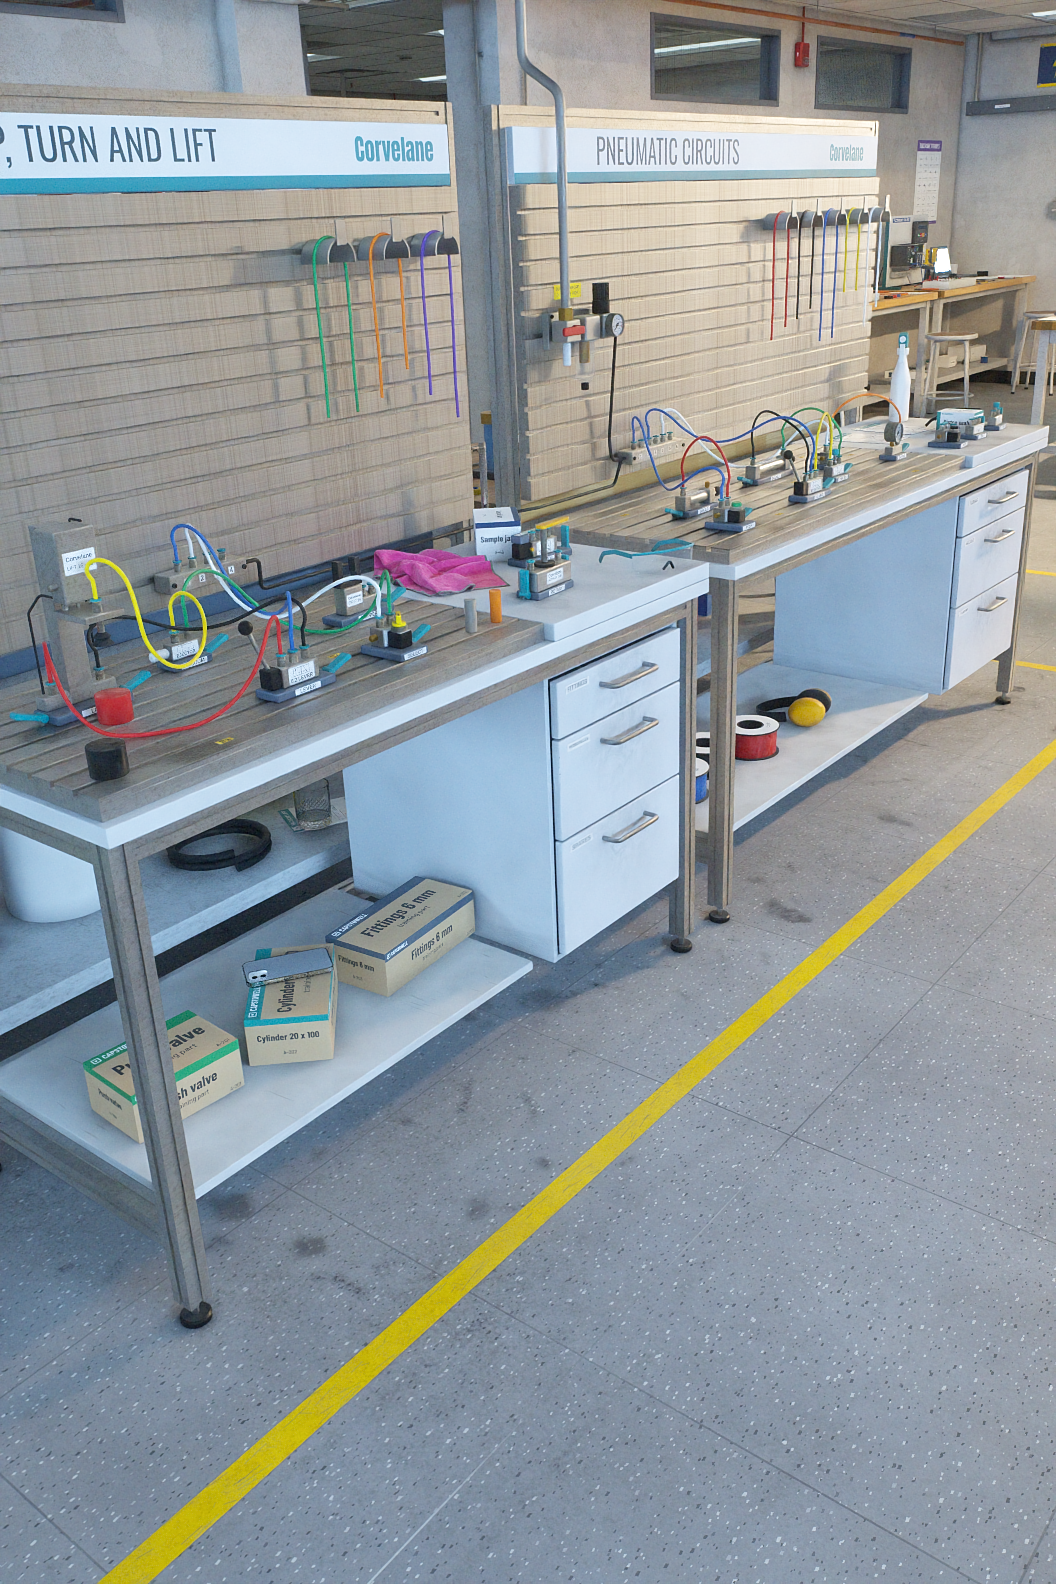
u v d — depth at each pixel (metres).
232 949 2.644
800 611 4.062
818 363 3.946
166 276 2.184
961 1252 2.084
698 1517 1.682
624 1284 2.050
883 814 3.570
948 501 3.665
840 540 3.109
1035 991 2.753
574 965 2.921
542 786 2.443
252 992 2.321
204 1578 1.633
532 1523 1.683
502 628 2.265
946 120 10.786
